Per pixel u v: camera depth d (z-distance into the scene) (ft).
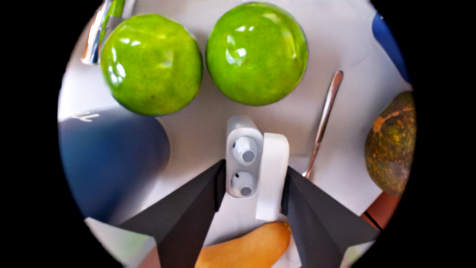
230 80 0.236
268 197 0.254
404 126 0.294
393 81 0.422
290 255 0.602
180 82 0.229
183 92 0.242
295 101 0.421
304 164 0.477
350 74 0.409
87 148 0.182
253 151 0.279
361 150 0.480
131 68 0.192
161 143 0.367
